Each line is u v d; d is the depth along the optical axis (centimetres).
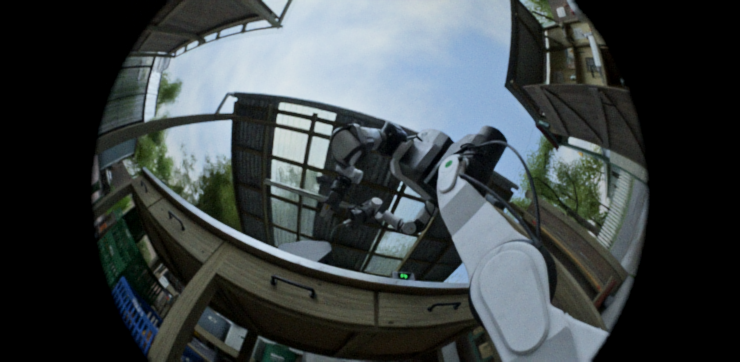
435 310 41.4
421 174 55.3
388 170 180.4
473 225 27.5
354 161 53.1
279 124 136.4
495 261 15.4
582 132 55.0
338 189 70.9
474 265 22.0
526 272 10.7
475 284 16.5
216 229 37.9
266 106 143.1
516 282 11.2
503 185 185.1
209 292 22.9
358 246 236.8
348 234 224.1
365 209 92.1
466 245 26.1
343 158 52.8
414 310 40.5
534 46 80.7
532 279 9.5
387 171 180.7
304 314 31.3
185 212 35.7
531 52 88.4
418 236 220.8
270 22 81.8
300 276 40.9
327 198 67.1
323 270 43.4
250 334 47.1
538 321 5.8
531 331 5.6
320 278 44.3
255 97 127.5
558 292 21.1
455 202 33.0
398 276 101.8
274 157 168.7
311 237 225.2
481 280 15.5
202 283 21.9
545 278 8.4
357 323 32.9
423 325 35.6
